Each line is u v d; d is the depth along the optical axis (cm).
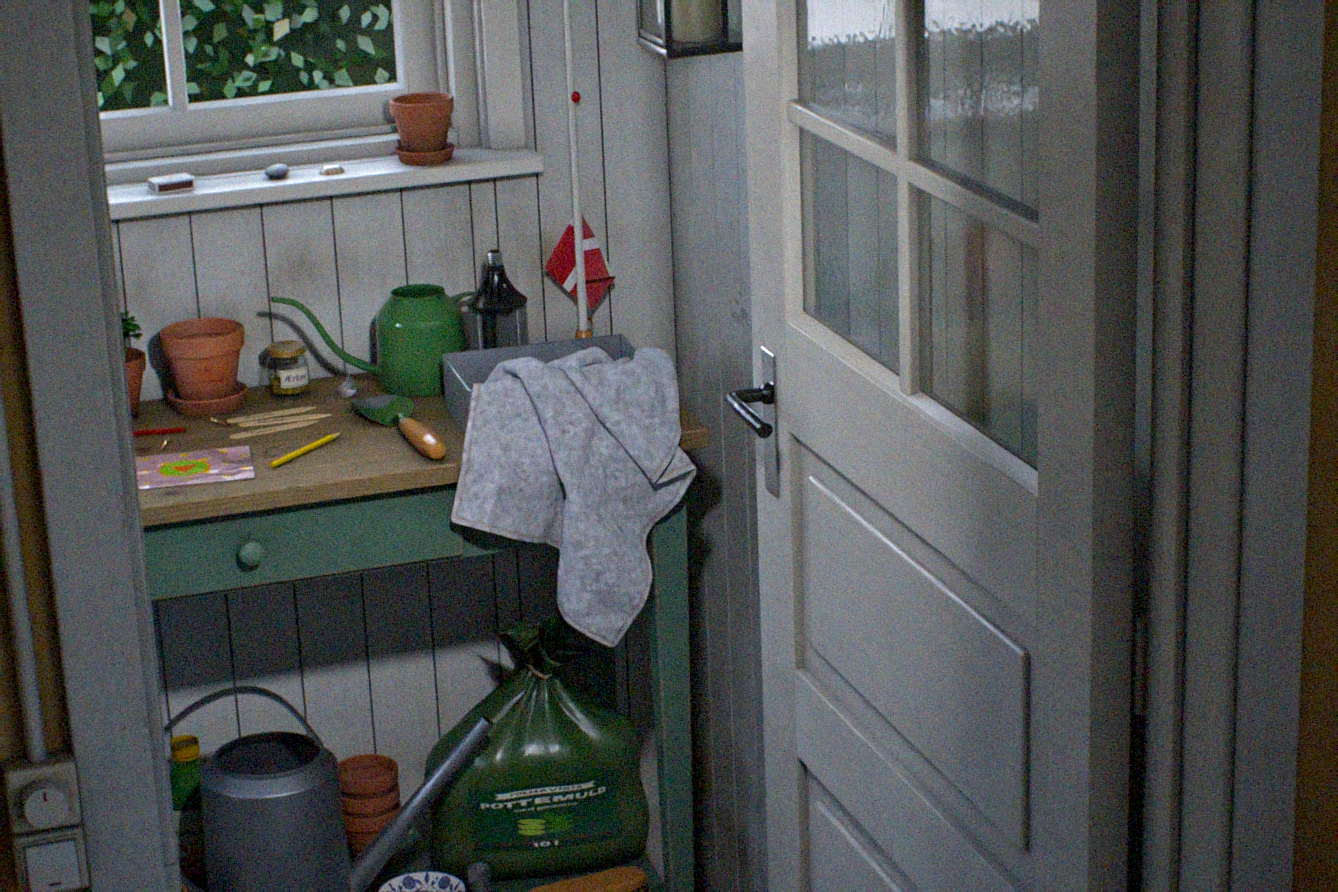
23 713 198.9
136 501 198.3
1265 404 224.1
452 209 381.6
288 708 364.2
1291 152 218.0
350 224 377.7
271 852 361.3
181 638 387.7
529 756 377.9
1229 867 238.3
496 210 384.1
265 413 366.2
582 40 380.3
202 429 361.2
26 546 196.6
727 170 366.1
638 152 387.6
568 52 368.0
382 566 348.8
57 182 188.5
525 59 378.6
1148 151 253.1
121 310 371.3
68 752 201.5
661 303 395.4
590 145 385.1
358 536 346.5
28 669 197.8
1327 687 235.9
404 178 369.5
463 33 378.0
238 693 362.3
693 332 389.6
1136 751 272.7
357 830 386.9
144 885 205.9
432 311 369.0
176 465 347.2
